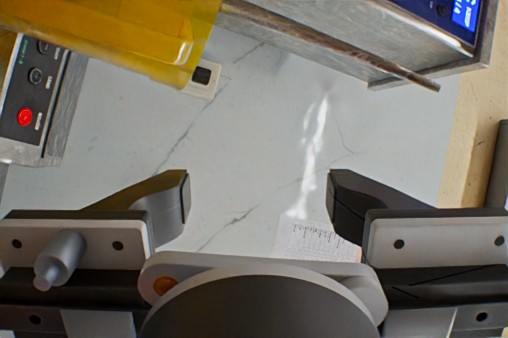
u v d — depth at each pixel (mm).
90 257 109
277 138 1055
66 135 788
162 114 950
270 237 1065
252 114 1028
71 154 885
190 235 991
